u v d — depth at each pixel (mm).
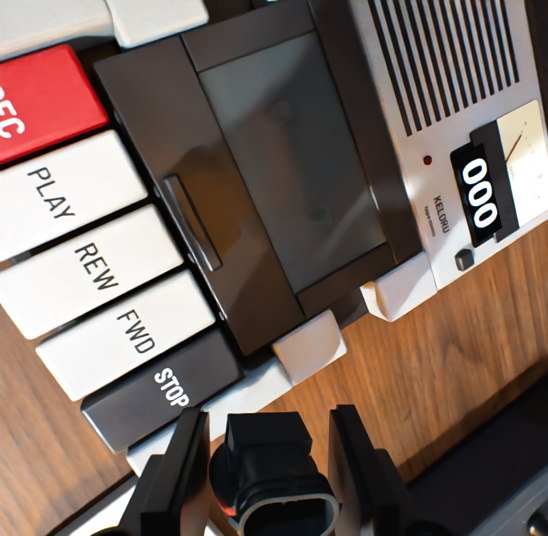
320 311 145
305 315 140
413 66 140
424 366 237
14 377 153
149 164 112
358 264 145
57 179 105
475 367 255
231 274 127
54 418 161
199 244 113
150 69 108
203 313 126
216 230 123
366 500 74
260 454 95
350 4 129
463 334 246
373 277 149
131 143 113
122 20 104
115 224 112
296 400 206
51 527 168
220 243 124
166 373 125
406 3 135
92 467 170
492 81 156
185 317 124
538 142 171
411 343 230
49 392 159
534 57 164
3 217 102
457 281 236
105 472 173
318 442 216
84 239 110
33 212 104
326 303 143
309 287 139
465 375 253
